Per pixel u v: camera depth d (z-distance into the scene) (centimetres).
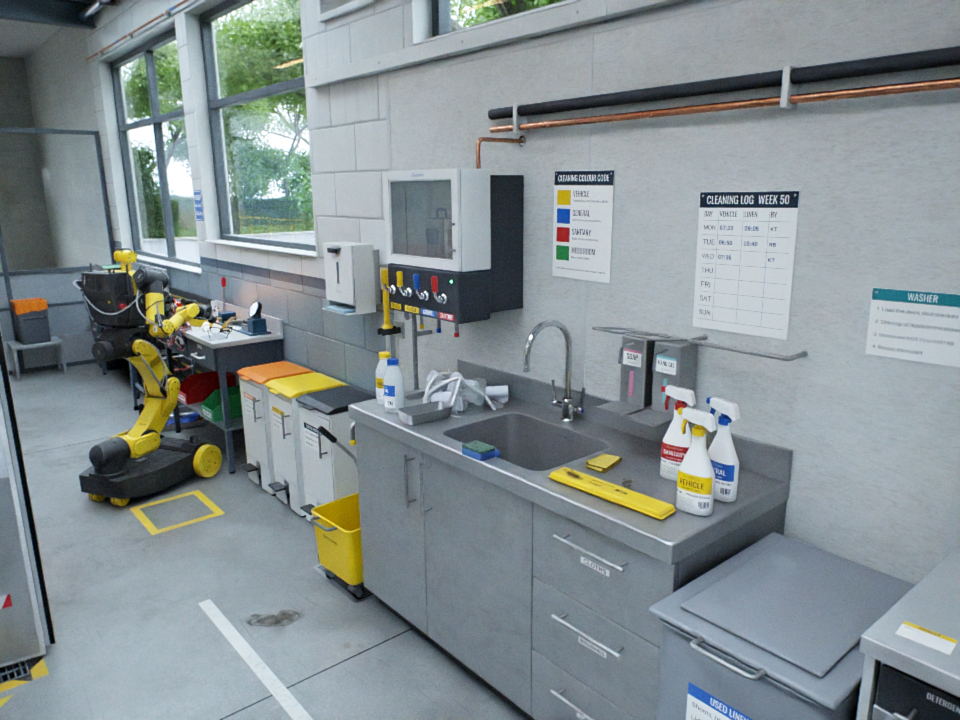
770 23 185.0
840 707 136.0
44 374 691.9
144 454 414.1
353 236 364.5
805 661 140.8
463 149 286.2
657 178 218.9
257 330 442.3
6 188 932.9
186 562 338.9
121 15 590.8
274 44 1498.3
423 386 336.2
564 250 252.7
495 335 289.9
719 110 195.4
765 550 185.9
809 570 174.1
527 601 215.2
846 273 180.7
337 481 348.6
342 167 361.5
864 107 171.2
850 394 184.9
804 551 183.2
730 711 150.0
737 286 203.8
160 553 347.5
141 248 714.0
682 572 172.5
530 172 259.8
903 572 182.0
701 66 201.7
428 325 324.9
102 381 664.3
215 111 507.3
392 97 317.4
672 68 208.8
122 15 588.8
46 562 340.1
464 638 245.3
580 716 205.0
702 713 155.8
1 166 925.2
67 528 374.3
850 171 176.0
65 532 369.9
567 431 248.2
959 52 150.5
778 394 200.1
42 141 917.7
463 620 244.0
